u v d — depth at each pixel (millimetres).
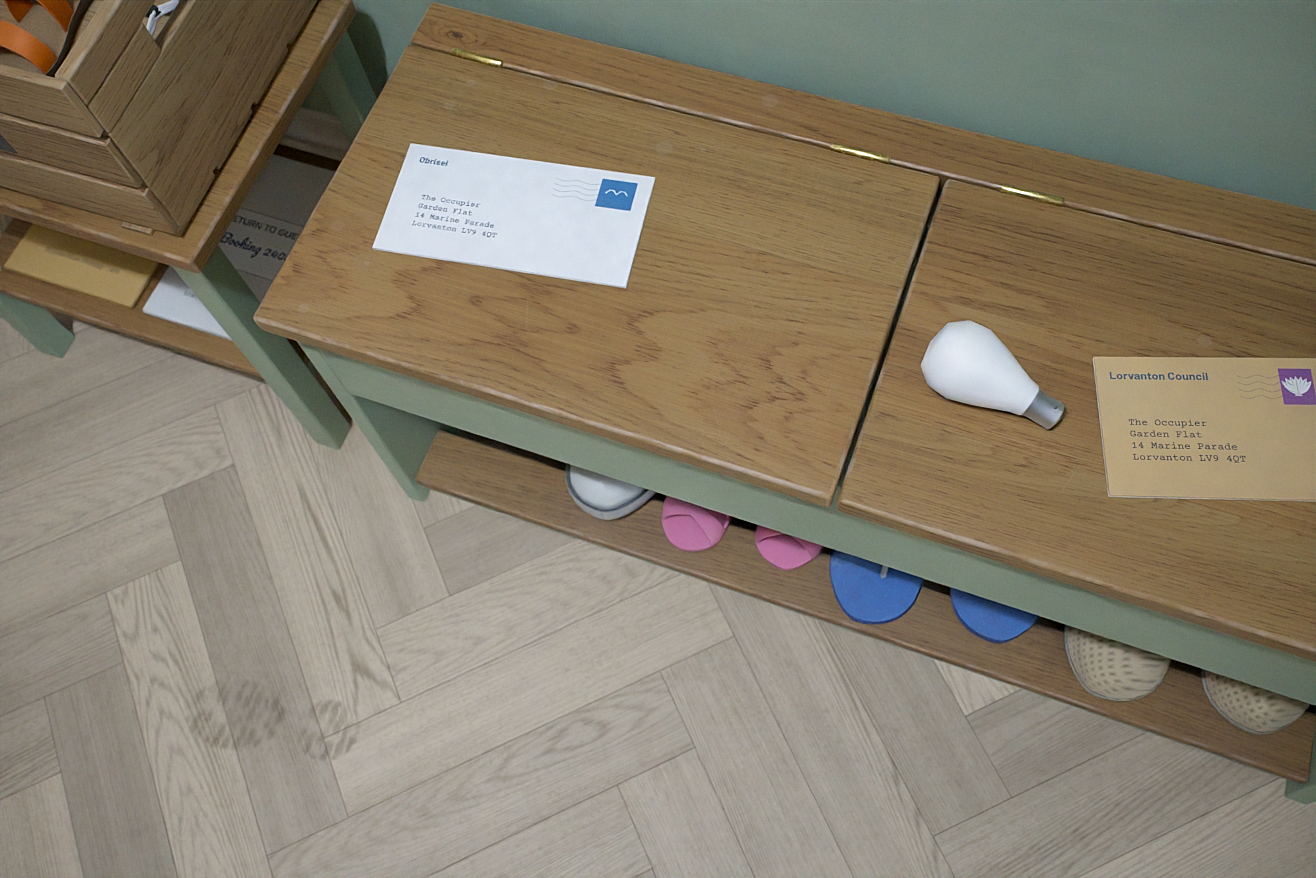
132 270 1385
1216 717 1193
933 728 1268
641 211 1013
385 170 1056
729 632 1328
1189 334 927
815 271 978
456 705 1320
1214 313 933
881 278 970
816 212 1001
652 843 1243
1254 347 918
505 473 1365
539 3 1119
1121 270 955
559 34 1104
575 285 991
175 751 1325
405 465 1338
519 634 1347
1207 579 848
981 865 1210
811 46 1039
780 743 1274
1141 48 916
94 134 931
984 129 1053
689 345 959
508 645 1343
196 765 1316
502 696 1320
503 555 1388
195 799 1301
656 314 973
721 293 976
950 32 969
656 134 1048
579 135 1055
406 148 1064
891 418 918
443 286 1001
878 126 1032
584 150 1048
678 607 1345
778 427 923
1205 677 1200
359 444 1463
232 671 1357
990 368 872
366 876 1253
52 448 1495
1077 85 971
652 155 1039
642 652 1327
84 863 1284
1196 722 1192
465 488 1361
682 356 955
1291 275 941
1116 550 861
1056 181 995
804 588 1280
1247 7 853
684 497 1075
